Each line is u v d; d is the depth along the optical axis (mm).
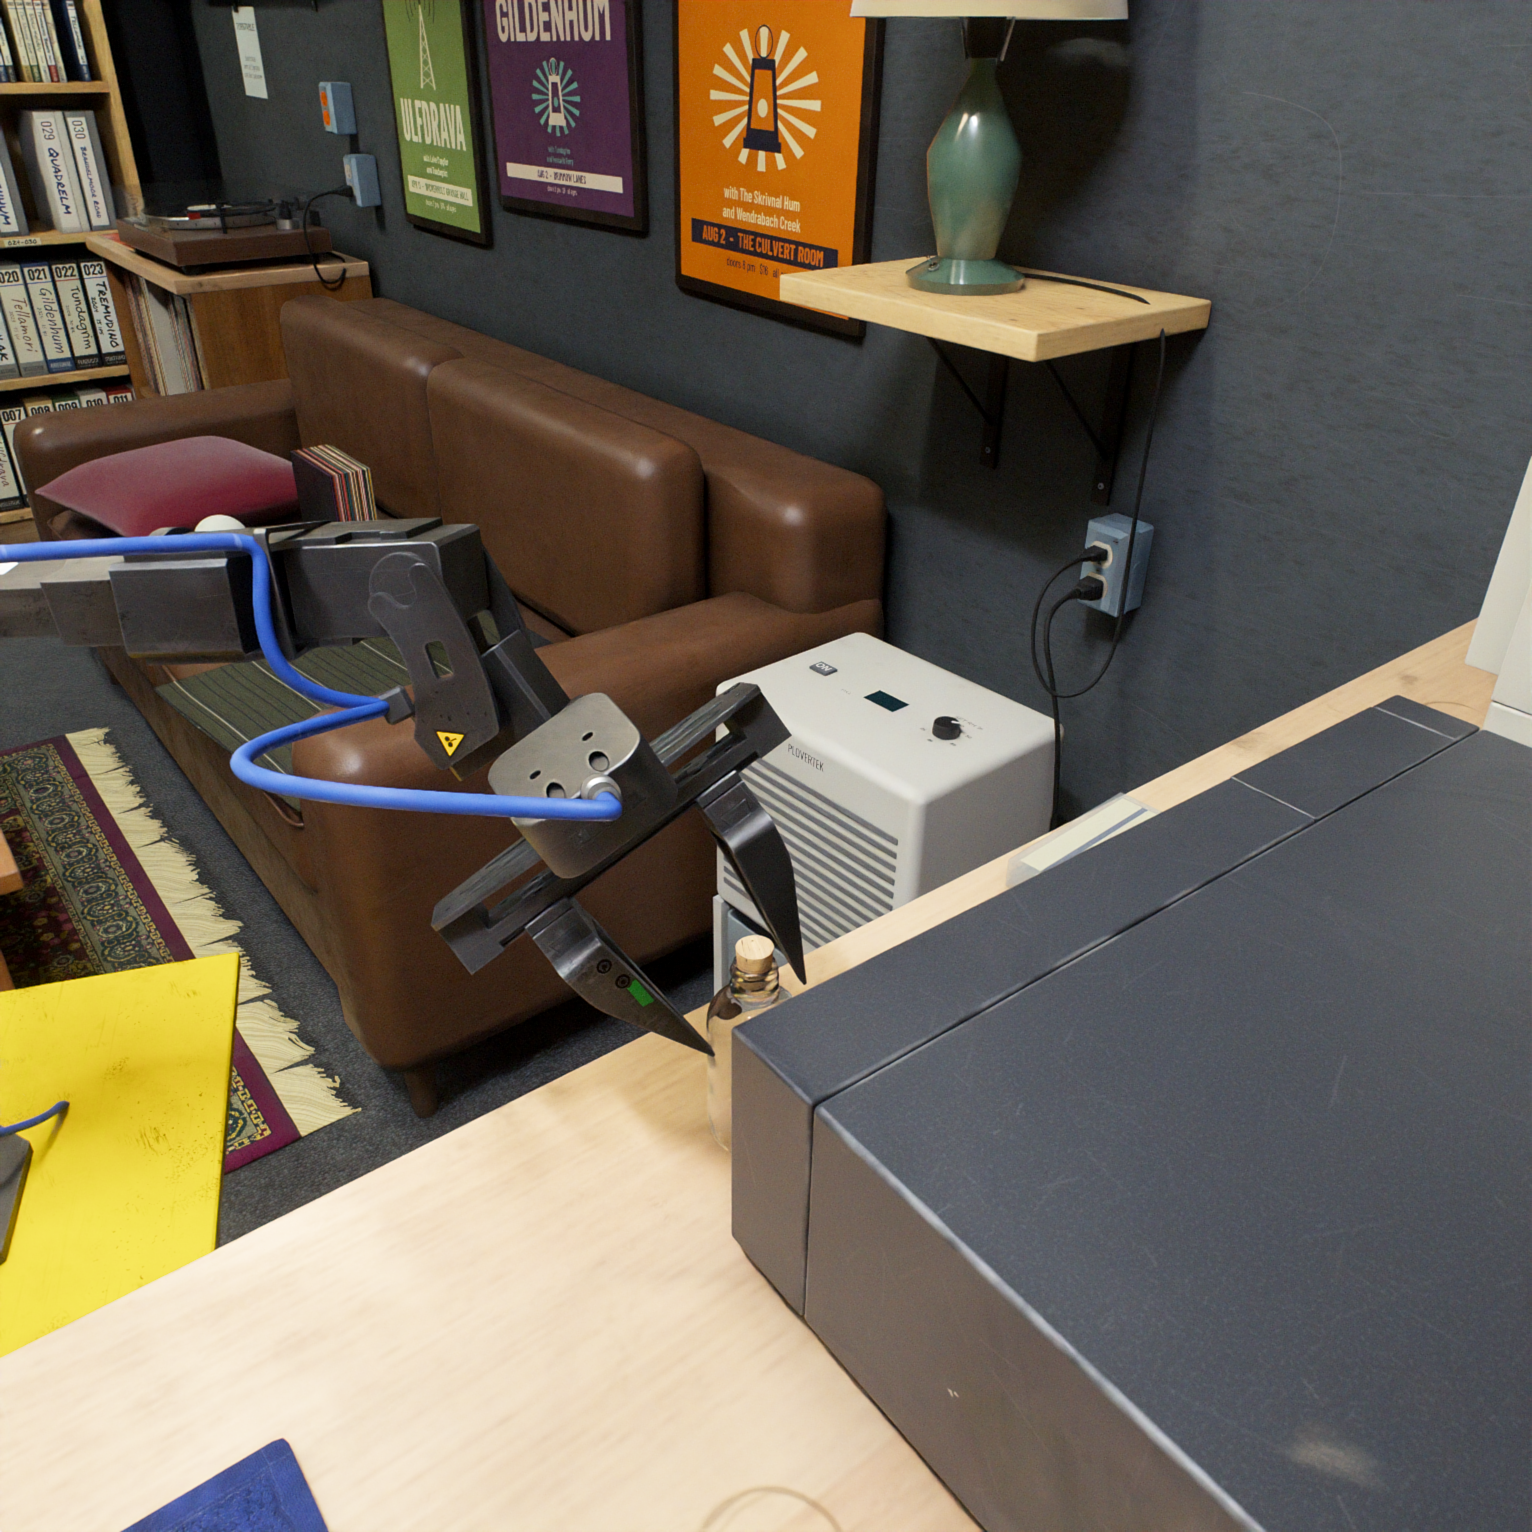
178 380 3139
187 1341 456
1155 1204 365
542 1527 400
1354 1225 359
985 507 1627
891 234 1614
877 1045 421
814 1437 426
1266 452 1290
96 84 3185
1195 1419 308
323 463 2144
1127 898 494
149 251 2835
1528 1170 377
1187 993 445
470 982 1560
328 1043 1807
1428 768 584
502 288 2487
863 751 1393
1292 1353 324
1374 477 1209
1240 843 528
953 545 1695
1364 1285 342
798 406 1867
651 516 1670
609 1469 416
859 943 658
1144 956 463
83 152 3240
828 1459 420
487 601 483
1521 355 1075
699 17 1756
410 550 437
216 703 1741
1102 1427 321
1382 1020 434
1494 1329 330
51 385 3564
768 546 1662
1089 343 1192
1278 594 1328
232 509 2263
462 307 2652
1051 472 1523
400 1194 514
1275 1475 296
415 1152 533
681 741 465
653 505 1663
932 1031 427
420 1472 415
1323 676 1315
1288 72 1158
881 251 1637
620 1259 487
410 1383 442
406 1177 521
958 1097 401
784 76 1657
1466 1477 296
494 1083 1741
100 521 2221
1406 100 1087
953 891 698
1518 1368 321
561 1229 499
